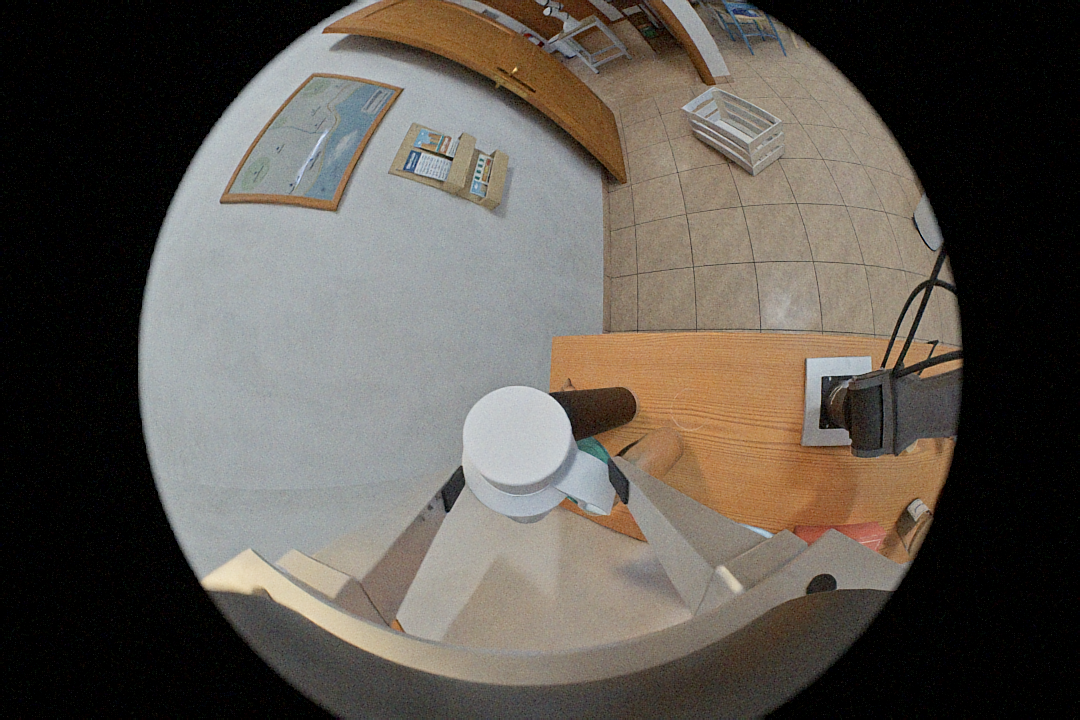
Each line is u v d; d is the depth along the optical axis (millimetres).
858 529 109
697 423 376
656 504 77
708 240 1039
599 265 1374
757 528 264
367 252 540
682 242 1140
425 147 579
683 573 50
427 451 709
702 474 360
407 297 648
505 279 907
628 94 1242
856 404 119
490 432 104
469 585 299
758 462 294
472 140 661
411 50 344
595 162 1354
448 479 111
